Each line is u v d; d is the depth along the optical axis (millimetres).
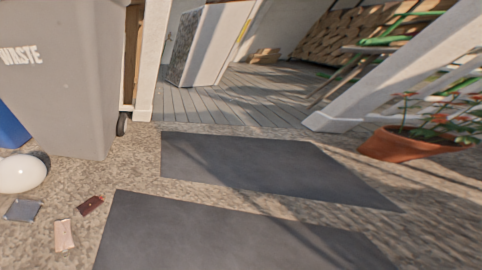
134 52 987
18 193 706
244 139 916
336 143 836
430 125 906
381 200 559
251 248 467
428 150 603
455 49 576
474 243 442
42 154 940
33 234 550
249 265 434
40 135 737
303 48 2320
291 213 547
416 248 442
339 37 1873
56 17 320
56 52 382
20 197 687
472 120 583
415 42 627
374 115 835
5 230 569
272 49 2505
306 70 2091
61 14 314
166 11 691
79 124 596
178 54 1742
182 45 1643
